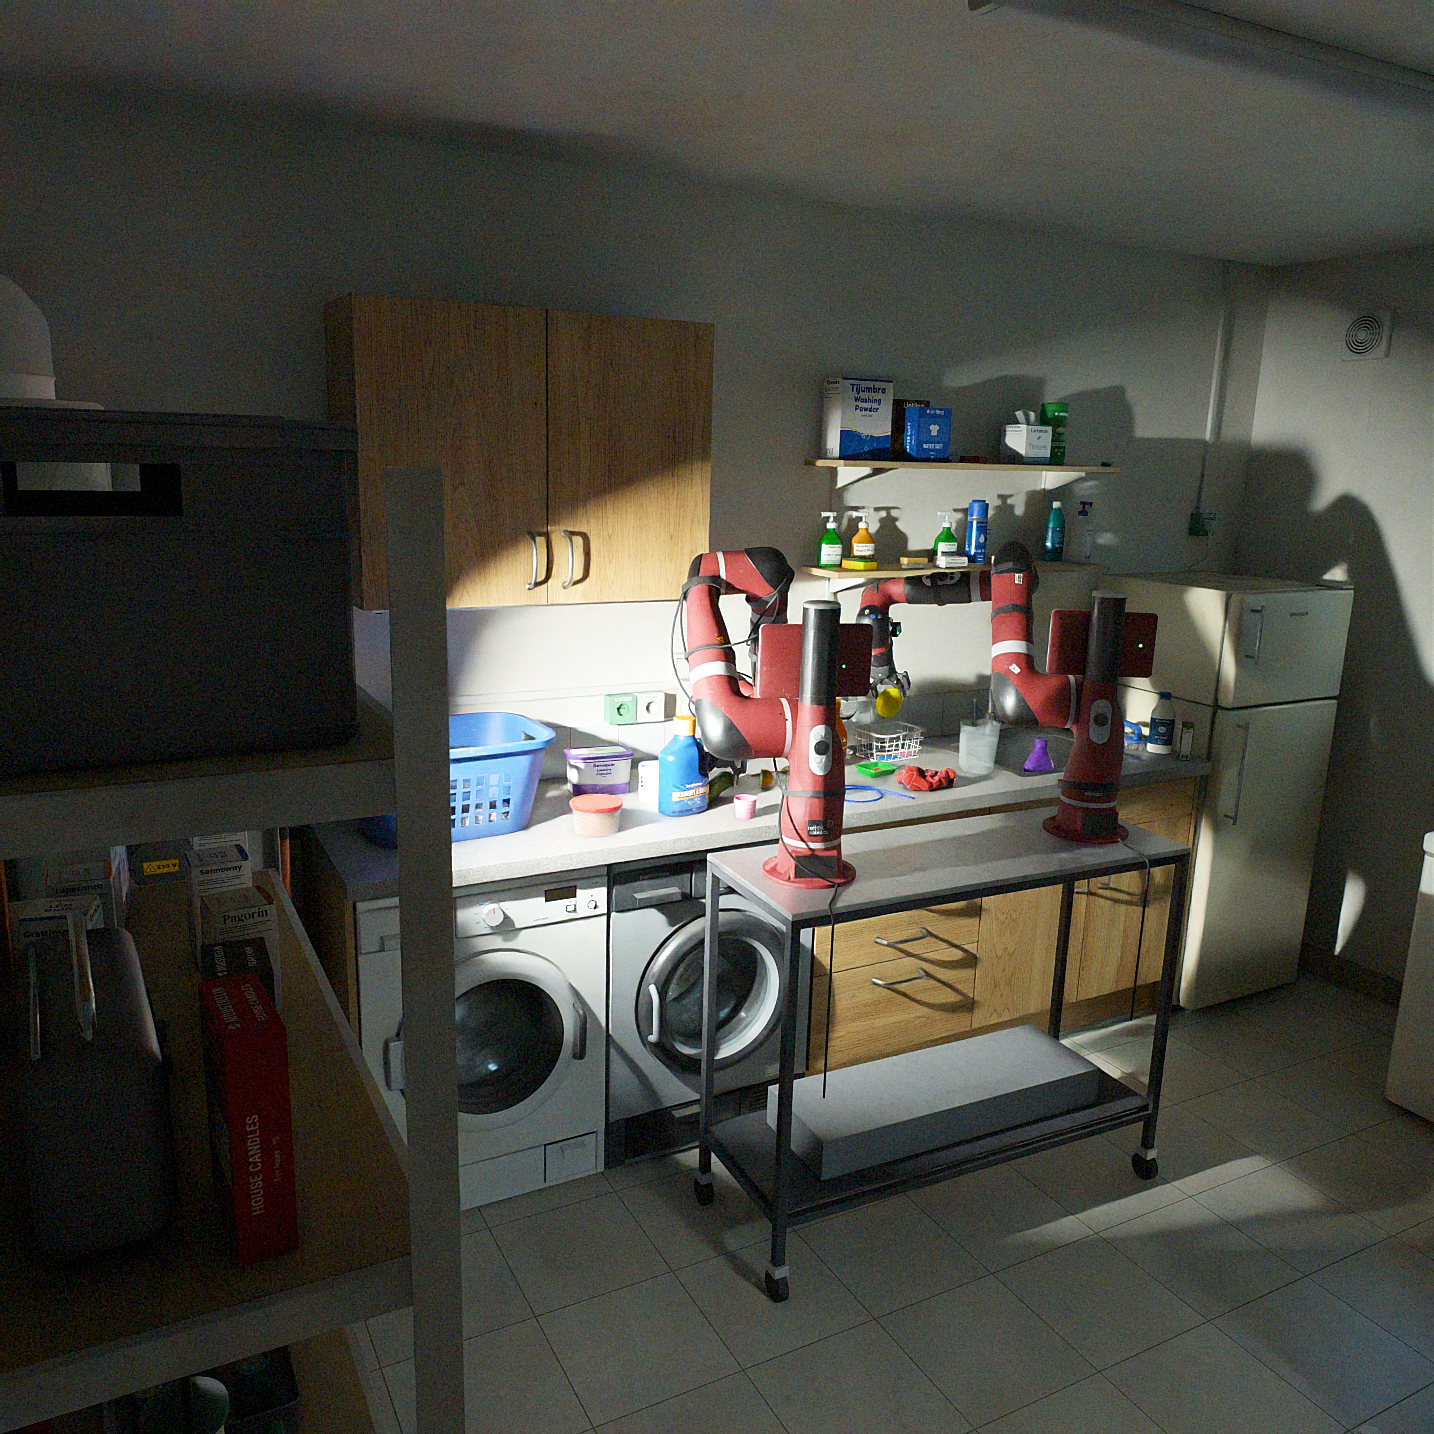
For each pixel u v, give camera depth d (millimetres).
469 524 2780
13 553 654
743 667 3596
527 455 2811
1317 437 4201
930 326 3655
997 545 3965
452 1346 840
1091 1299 2635
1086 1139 3257
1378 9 1870
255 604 721
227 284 2721
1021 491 3965
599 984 2900
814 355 3484
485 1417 2269
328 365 2830
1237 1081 3587
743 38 2082
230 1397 1166
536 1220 2851
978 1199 2980
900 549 3780
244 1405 1128
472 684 3201
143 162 2594
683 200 3194
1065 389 3962
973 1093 2869
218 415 716
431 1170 802
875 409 3483
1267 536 4410
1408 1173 3141
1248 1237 2862
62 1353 724
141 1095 780
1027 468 3673
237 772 701
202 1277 793
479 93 2452
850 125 2612
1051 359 3907
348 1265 809
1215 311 4212
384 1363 2395
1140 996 3993
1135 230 3699
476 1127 2774
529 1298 2589
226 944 1078
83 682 684
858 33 2041
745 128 2660
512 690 3259
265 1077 784
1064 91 2329
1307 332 4202
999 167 2950
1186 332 4167
